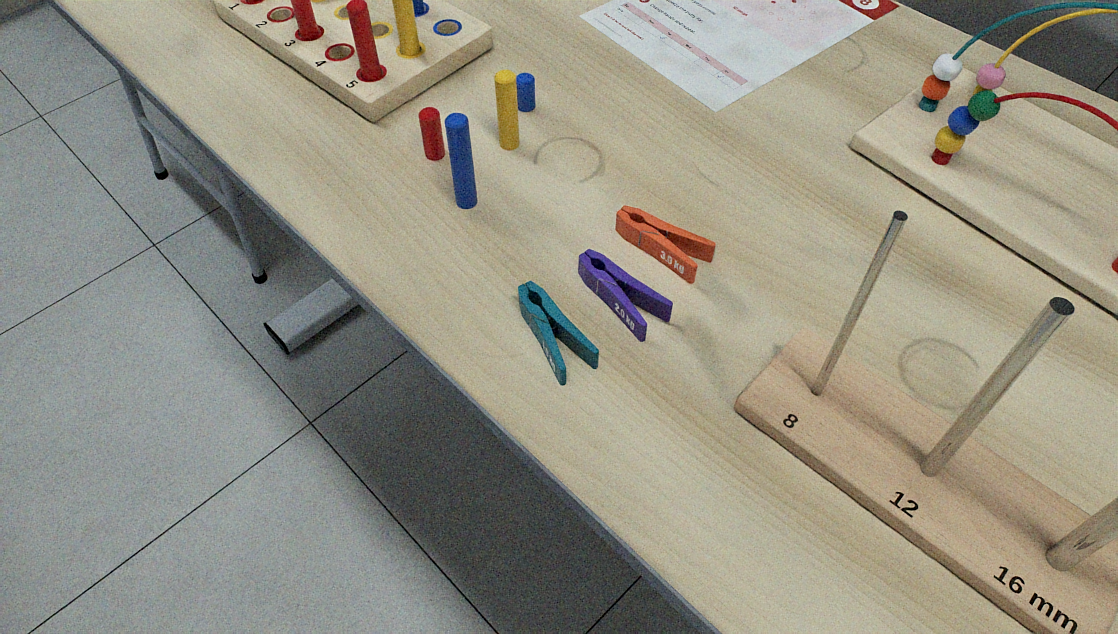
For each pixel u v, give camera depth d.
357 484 1.354
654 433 0.578
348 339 1.536
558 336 0.625
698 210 0.712
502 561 1.271
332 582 1.253
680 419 0.585
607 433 0.578
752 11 0.900
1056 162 0.715
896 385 0.600
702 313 0.643
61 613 1.228
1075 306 0.643
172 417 1.436
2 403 1.457
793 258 0.677
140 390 1.471
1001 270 0.667
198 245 1.688
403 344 0.649
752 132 0.775
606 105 0.802
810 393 0.576
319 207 0.719
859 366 0.589
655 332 0.632
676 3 0.911
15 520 1.320
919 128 0.744
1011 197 0.688
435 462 1.378
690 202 0.718
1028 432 0.575
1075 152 0.722
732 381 0.604
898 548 0.524
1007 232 0.669
